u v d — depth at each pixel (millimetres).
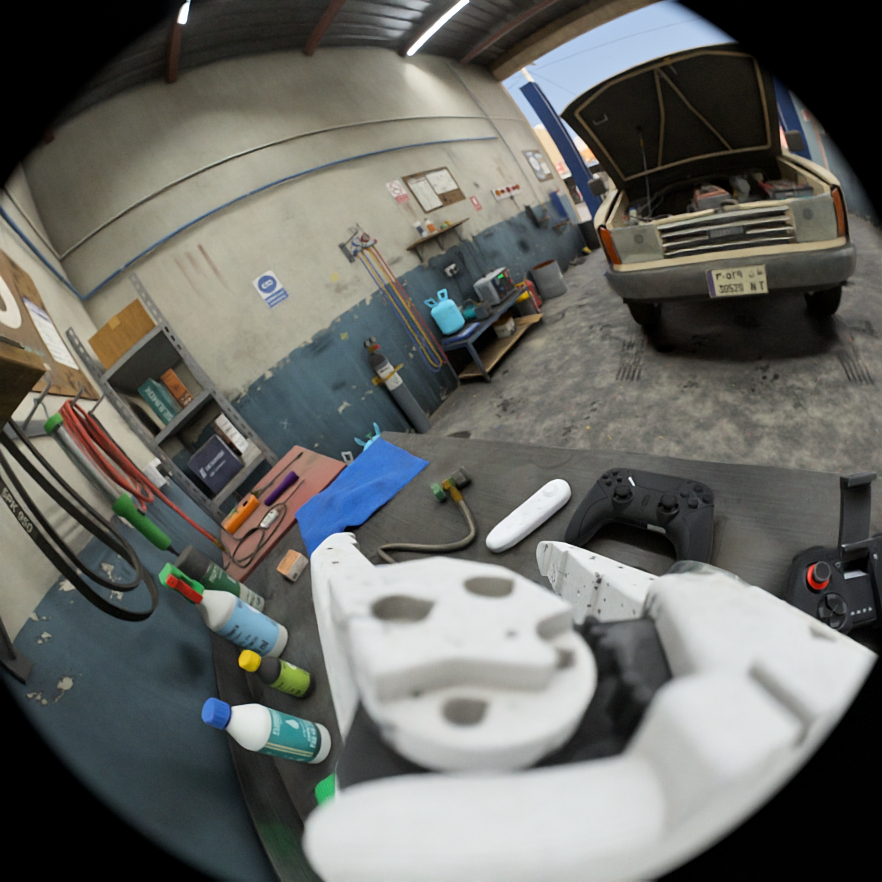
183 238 1517
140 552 437
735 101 556
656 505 249
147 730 146
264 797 165
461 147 3056
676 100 787
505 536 362
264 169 1770
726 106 629
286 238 2008
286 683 298
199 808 102
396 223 2606
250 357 1966
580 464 408
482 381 2989
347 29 1507
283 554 651
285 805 171
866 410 536
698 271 1119
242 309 1887
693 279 1167
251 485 2023
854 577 80
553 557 88
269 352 2050
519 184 3820
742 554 191
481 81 3259
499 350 3102
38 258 564
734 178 984
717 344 1510
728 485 247
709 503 219
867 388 559
